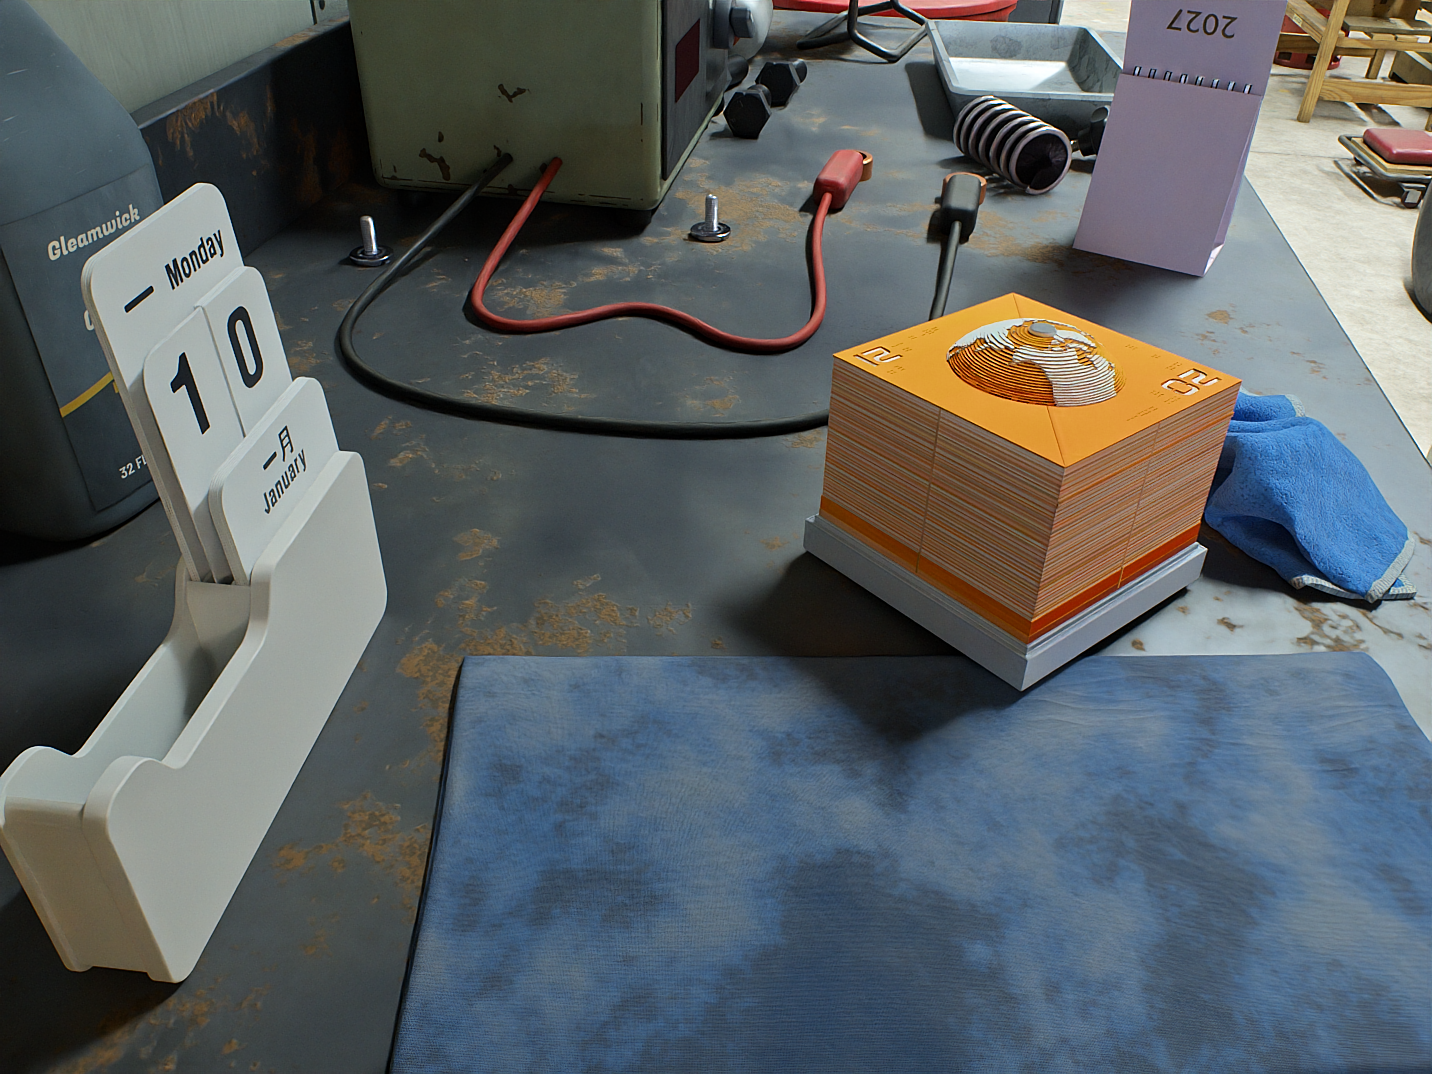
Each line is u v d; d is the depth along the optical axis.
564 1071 0.256
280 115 0.651
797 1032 0.265
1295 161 3.737
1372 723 0.353
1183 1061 0.262
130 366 0.274
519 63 0.630
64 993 0.273
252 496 0.306
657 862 0.305
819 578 0.412
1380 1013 0.273
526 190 0.673
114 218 0.389
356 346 0.551
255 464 0.307
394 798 0.324
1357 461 0.444
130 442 0.417
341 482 0.344
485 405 0.496
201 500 0.298
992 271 0.646
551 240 0.666
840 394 0.383
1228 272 0.654
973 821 0.319
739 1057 0.260
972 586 0.364
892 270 0.643
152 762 0.253
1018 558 0.344
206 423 0.299
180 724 0.309
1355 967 0.284
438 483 0.456
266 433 0.312
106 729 0.275
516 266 0.634
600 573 0.411
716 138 0.834
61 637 0.376
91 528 0.414
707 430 0.487
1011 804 0.325
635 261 0.644
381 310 0.584
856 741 0.343
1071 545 0.343
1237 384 0.367
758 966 0.281
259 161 0.635
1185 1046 0.265
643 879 0.301
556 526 0.434
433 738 0.344
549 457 0.474
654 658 0.372
